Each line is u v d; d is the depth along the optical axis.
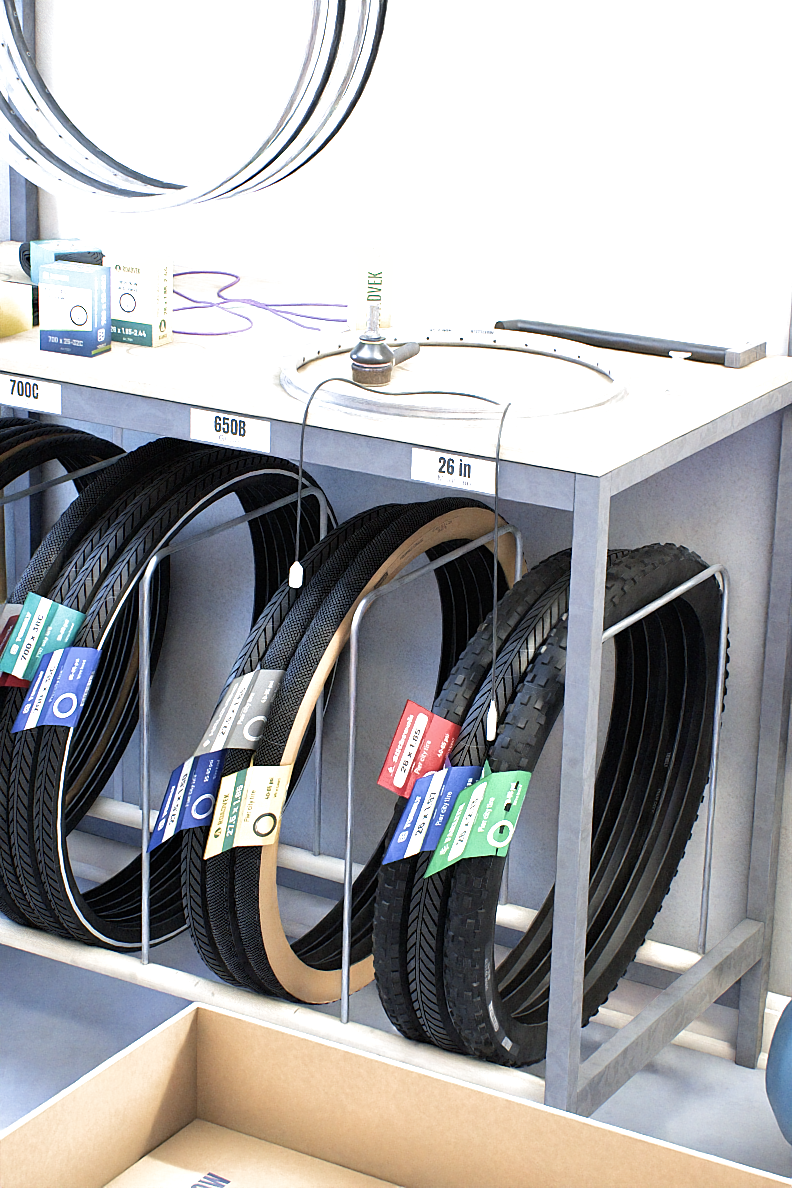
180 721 4.179
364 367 3.260
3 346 3.416
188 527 4.077
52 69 3.991
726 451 3.601
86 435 3.771
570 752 3.096
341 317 3.624
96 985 3.973
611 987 3.586
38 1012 3.887
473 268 3.723
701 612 3.473
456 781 3.115
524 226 3.668
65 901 3.494
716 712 3.515
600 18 3.535
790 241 3.482
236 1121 1.830
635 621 3.225
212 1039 1.822
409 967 3.217
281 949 3.381
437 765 3.154
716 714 3.516
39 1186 1.694
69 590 3.396
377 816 4.038
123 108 3.946
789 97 3.434
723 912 3.782
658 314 3.601
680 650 3.587
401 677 3.953
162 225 3.964
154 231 3.973
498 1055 3.305
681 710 3.734
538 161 3.633
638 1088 3.724
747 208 3.500
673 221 3.557
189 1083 1.830
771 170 3.471
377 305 3.254
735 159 3.491
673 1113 3.661
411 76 3.696
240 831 3.231
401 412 3.117
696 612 3.460
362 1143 1.780
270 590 3.952
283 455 3.193
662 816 3.699
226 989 3.493
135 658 4.104
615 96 3.553
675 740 3.677
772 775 3.651
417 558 3.887
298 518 3.188
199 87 3.871
